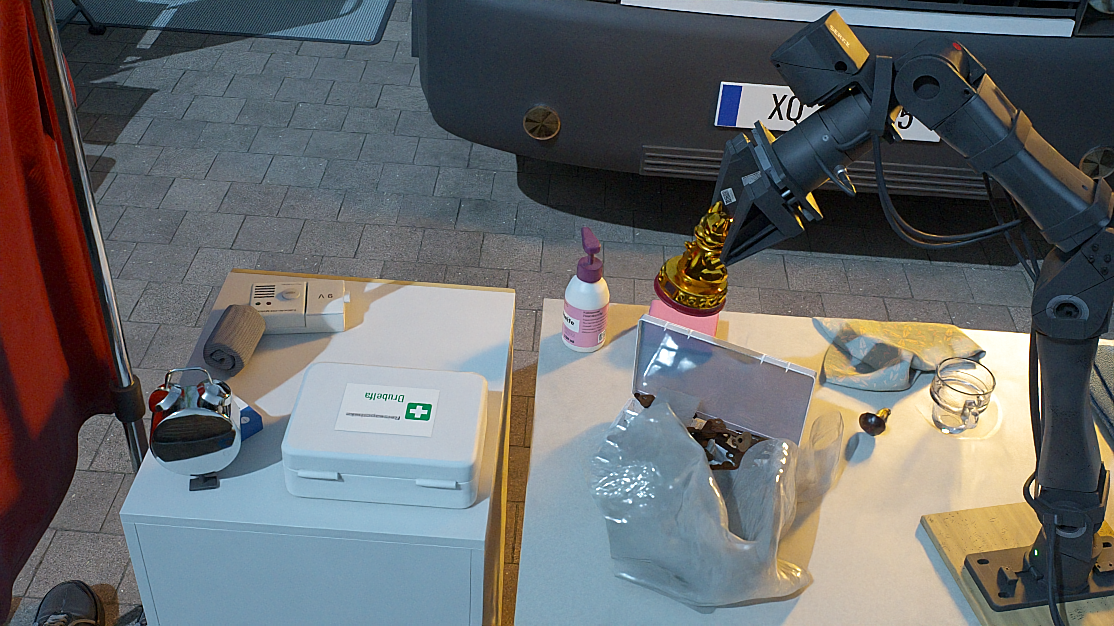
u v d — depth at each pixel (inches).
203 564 53.49
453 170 135.75
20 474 54.85
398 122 143.88
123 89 146.63
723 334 65.15
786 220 44.86
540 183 134.61
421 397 54.20
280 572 53.57
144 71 150.64
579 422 58.93
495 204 130.58
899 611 50.71
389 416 53.08
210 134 139.15
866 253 127.00
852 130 43.69
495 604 70.23
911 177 109.29
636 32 102.93
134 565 53.77
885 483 56.74
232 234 123.27
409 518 52.30
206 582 54.28
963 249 128.64
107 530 91.15
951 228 131.84
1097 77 103.92
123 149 135.41
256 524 51.63
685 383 57.84
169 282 116.23
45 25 43.88
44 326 56.05
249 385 58.58
